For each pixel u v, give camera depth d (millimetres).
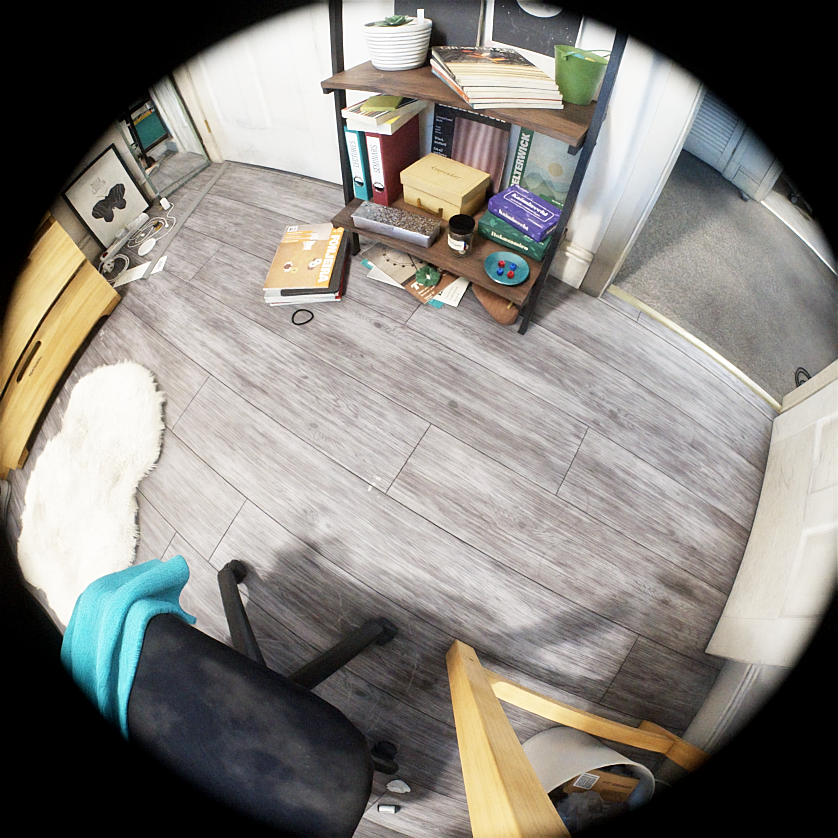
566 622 765
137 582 357
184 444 902
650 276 1084
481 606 783
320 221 1153
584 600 780
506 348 985
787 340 1028
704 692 668
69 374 987
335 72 560
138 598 347
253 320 1023
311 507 854
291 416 926
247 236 1144
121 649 297
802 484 655
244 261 1103
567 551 819
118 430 866
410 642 757
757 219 1283
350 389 949
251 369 971
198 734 275
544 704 562
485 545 827
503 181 878
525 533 835
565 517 845
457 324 1009
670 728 642
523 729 679
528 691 583
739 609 676
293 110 935
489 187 881
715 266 1124
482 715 338
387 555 821
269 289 1004
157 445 872
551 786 420
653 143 540
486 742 271
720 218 1239
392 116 651
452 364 970
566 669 727
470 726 334
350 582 800
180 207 1242
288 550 821
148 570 390
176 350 998
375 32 449
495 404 935
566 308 1030
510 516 848
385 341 992
